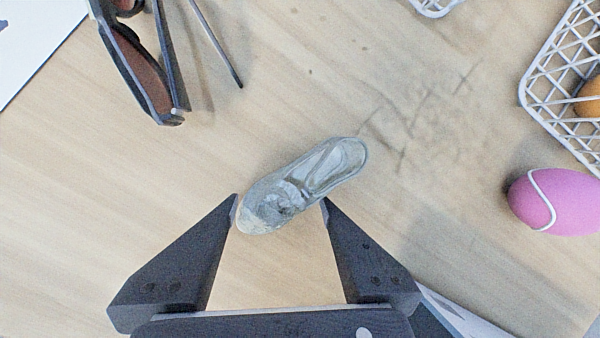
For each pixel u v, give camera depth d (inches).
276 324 2.74
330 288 7.49
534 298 8.93
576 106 7.56
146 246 6.45
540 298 8.98
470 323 6.76
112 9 4.70
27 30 5.42
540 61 7.80
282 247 7.08
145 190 6.28
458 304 8.38
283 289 7.24
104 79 5.84
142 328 2.59
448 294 8.26
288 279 7.23
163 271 3.37
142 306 2.92
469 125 7.64
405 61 7.05
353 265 3.89
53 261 6.11
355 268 3.82
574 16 7.82
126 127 6.04
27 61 5.49
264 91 6.49
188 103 5.09
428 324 5.46
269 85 6.49
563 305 9.22
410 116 7.27
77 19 5.56
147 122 6.10
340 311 2.99
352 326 2.81
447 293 8.25
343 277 4.11
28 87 5.61
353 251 4.22
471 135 7.70
